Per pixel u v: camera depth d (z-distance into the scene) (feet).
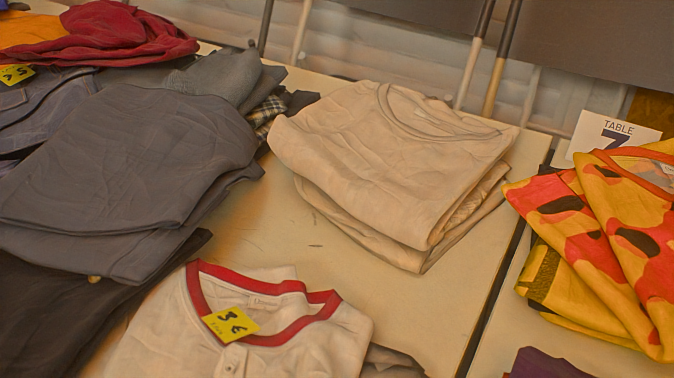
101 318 1.774
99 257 1.950
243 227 2.478
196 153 2.396
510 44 4.332
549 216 2.386
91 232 2.094
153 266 1.945
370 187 2.358
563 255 2.205
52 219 2.121
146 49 3.003
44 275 2.048
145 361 1.763
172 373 1.743
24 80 3.102
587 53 4.256
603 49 4.224
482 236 2.483
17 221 2.098
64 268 1.974
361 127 2.672
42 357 1.710
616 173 2.507
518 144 3.013
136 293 1.921
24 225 2.098
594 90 5.197
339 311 2.051
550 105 5.554
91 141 2.337
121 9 3.439
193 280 2.033
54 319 1.836
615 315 2.019
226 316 1.869
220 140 2.471
